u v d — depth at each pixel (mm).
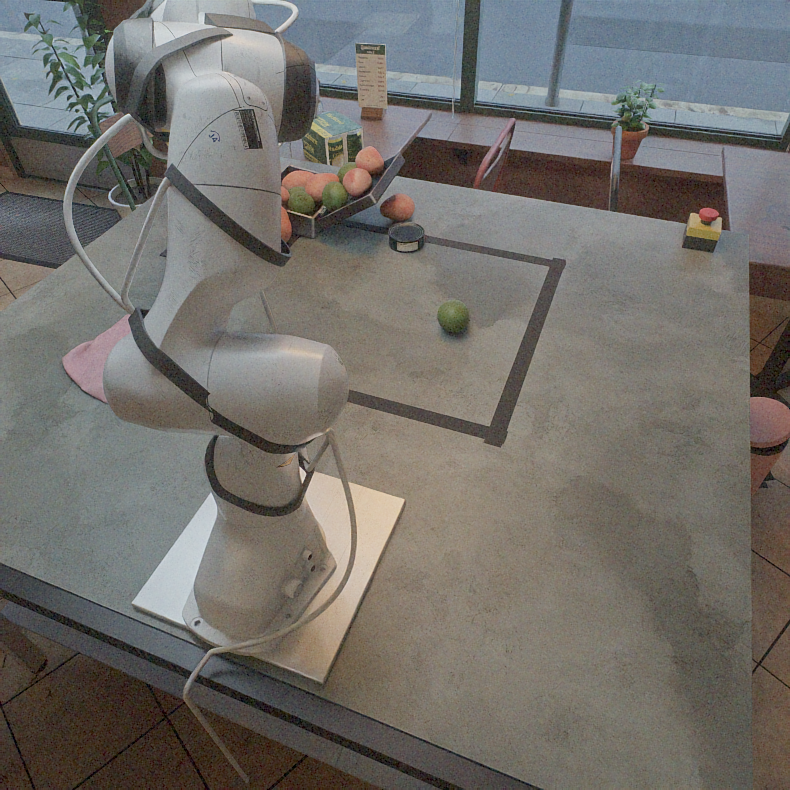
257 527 761
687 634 811
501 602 847
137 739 1523
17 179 3608
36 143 3399
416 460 1021
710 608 835
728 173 1929
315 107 692
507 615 834
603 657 793
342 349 1216
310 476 799
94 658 1428
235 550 779
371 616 836
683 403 1099
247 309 1311
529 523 933
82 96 2596
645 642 805
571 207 1581
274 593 787
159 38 612
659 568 877
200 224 578
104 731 1535
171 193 591
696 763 708
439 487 982
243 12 691
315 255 1449
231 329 1266
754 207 1783
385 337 1239
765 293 2567
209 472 717
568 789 692
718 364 1167
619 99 2153
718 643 802
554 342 1219
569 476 992
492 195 1632
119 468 1021
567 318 1270
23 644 1551
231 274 591
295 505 779
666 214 2482
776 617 1704
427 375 1161
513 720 743
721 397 1107
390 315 1288
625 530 921
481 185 1877
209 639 798
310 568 833
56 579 883
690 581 863
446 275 1384
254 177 585
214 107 565
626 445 1034
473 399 1115
